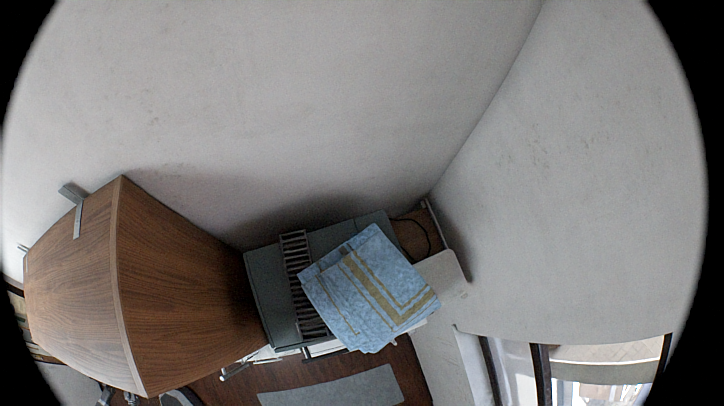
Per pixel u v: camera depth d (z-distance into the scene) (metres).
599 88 0.159
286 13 0.169
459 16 0.211
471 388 0.707
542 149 0.319
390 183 0.631
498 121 0.410
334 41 0.219
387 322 0.443
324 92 0.286
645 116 0.091
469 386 0.719
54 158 0.119
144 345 0.171
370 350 0.462
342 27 0.204
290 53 0.216
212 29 0.152
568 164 0.269
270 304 0.476
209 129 0.265
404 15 0.204
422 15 0.206
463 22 0.220
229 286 0.534
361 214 0.789
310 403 1.443
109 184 0.223
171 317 0.260
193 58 0.169
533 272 0.397
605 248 0.206
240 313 0.532
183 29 0.135
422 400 1.465
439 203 0.775
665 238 0.075
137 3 0.079
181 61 0.164
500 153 0.436
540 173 0.339
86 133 0.146
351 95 0.306
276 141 0.341
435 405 1.369
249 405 1.376
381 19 0.204
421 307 0.459
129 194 0.244
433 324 1.101
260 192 0.456
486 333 0.614
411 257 0.746
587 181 0.235
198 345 0.294
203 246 0.468
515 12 0.199
